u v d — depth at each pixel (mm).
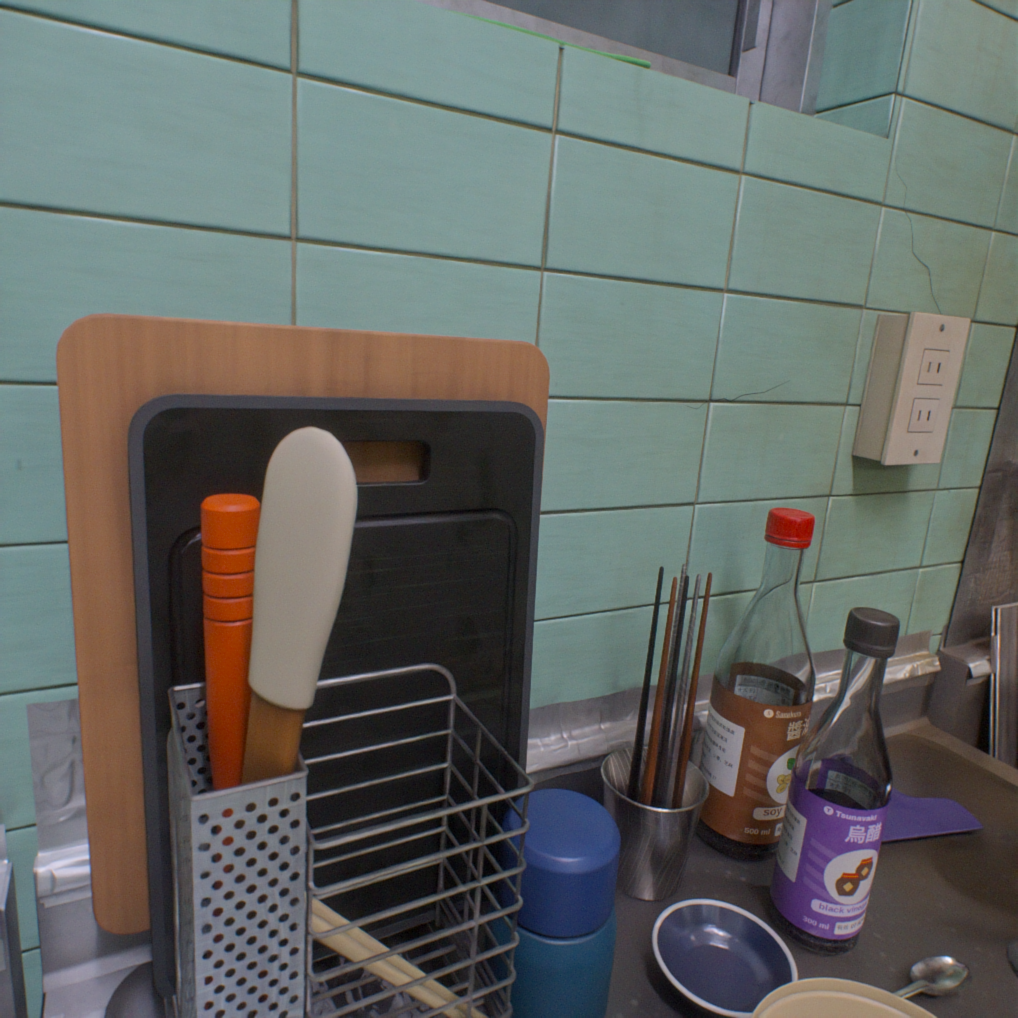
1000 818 631
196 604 343
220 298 377
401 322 424
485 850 376
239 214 372
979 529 755
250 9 353
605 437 512
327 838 390
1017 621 777
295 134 377
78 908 407
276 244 383
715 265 520
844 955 475
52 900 399
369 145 393
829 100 610
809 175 540
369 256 407
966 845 592
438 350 395
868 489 661
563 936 381
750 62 639
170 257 362
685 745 505
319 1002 407
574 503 513
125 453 332
